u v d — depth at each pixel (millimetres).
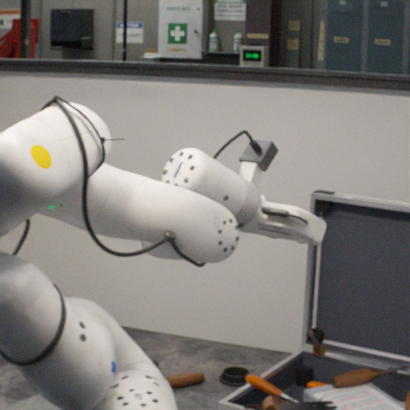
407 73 5968
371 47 6025
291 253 1903
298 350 1749
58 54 7443
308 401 1545
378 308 1686
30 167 799
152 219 1025
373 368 1664
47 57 7488
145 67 1919
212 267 1979
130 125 1990
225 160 1921
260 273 1939
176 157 1158
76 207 978
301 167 1860
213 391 1723
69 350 825
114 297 2088
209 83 1902
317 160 1844
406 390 1631
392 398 1519
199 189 1132
